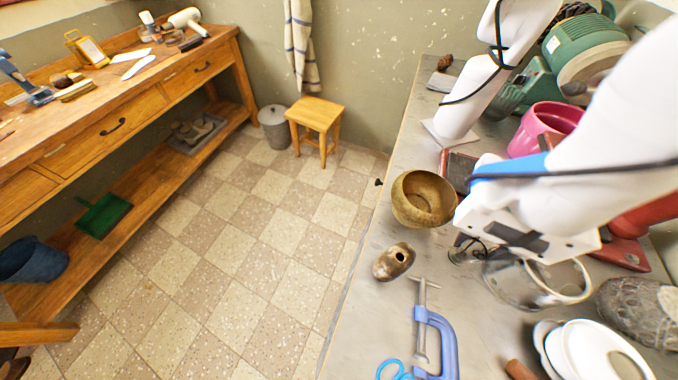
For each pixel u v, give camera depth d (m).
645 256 0.337
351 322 0.336
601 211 0.163
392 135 1.359
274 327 0.962
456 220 0.295
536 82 0.569
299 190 1.444
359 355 0.308
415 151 0.559
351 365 0.302
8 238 1.027
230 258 1.184
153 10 1.305
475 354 0.296
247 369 0.870
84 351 0.941
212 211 1.390
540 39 0.624
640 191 0.138
